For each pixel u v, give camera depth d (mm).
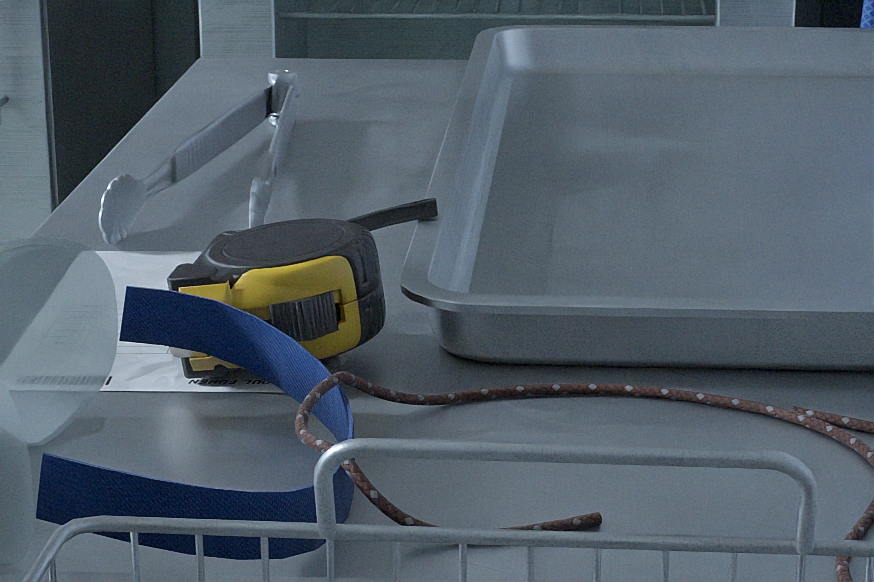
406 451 469
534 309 755
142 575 539
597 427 719
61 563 616
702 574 607
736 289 855
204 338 732
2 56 2270
